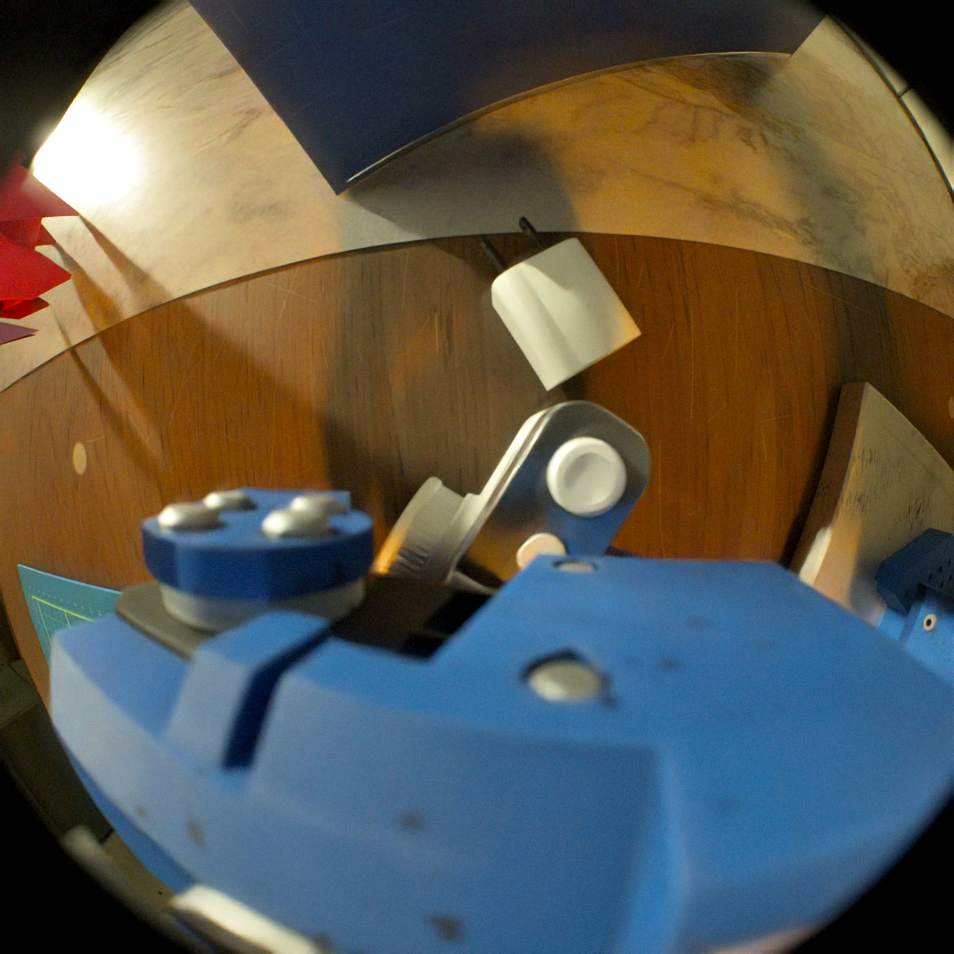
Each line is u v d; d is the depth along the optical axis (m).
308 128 0.077
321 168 0.096
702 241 0.113
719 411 0.120
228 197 0.115
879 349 0.114
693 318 0.117
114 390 0.124
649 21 0.073
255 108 0.110
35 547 0.134
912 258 0.107
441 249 0.117
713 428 0.120
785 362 0.117
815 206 0.109
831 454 0.115
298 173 0.114
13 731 0.356
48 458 0.128
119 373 0.123
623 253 0.116
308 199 0.115
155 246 0.117
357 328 0.120
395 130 0.098
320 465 0.124
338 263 0.118
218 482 0.126
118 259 0.117
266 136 0.112
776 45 0.083
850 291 0.113
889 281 0.110
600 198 0.113
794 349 0.116
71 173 0.110
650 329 0.118
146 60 0.099
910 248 0.106
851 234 0.109
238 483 0.126
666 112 0.108
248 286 0.119
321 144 0.086
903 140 0.093
